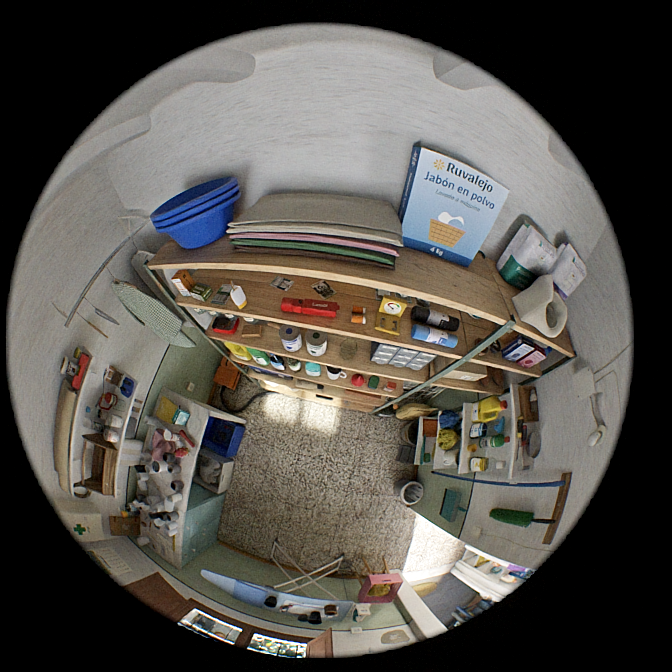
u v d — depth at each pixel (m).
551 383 0.424
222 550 1.002
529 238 0.270
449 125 0.189
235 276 0.776
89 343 0.545
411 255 0.459
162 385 1.270
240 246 0.462
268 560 1.091
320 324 0.640
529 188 0.191
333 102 0.231
